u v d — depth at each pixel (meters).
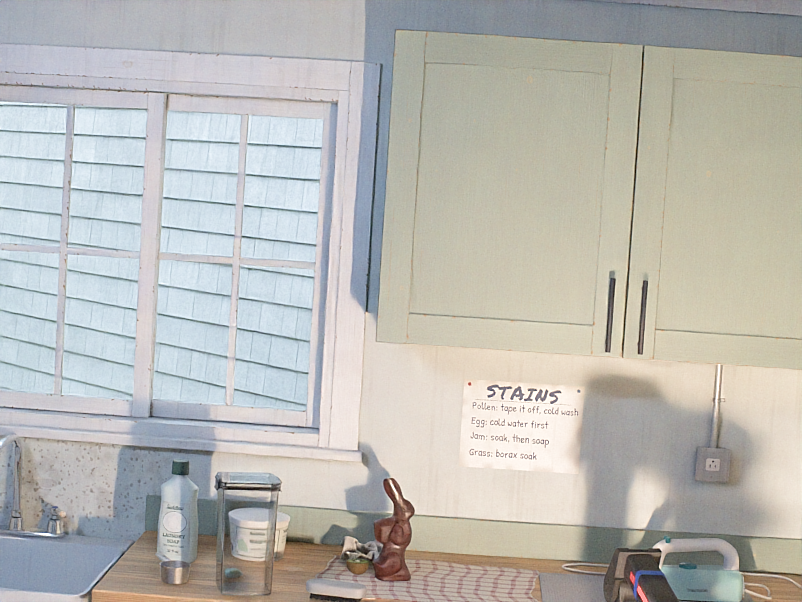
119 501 4.313
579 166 3.882
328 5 4.186
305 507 4.277
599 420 4.247
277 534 4.052
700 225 3.882
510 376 4.247
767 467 4.241
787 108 3.852
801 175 3.863
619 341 3.904
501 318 3.918
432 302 3.921
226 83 4.201
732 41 4.155
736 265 3.887
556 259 3.902
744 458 4.241
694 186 3.875
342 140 4.213
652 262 3.886
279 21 4.194
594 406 4.245
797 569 4.237
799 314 3.890
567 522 4.272
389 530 3.934
